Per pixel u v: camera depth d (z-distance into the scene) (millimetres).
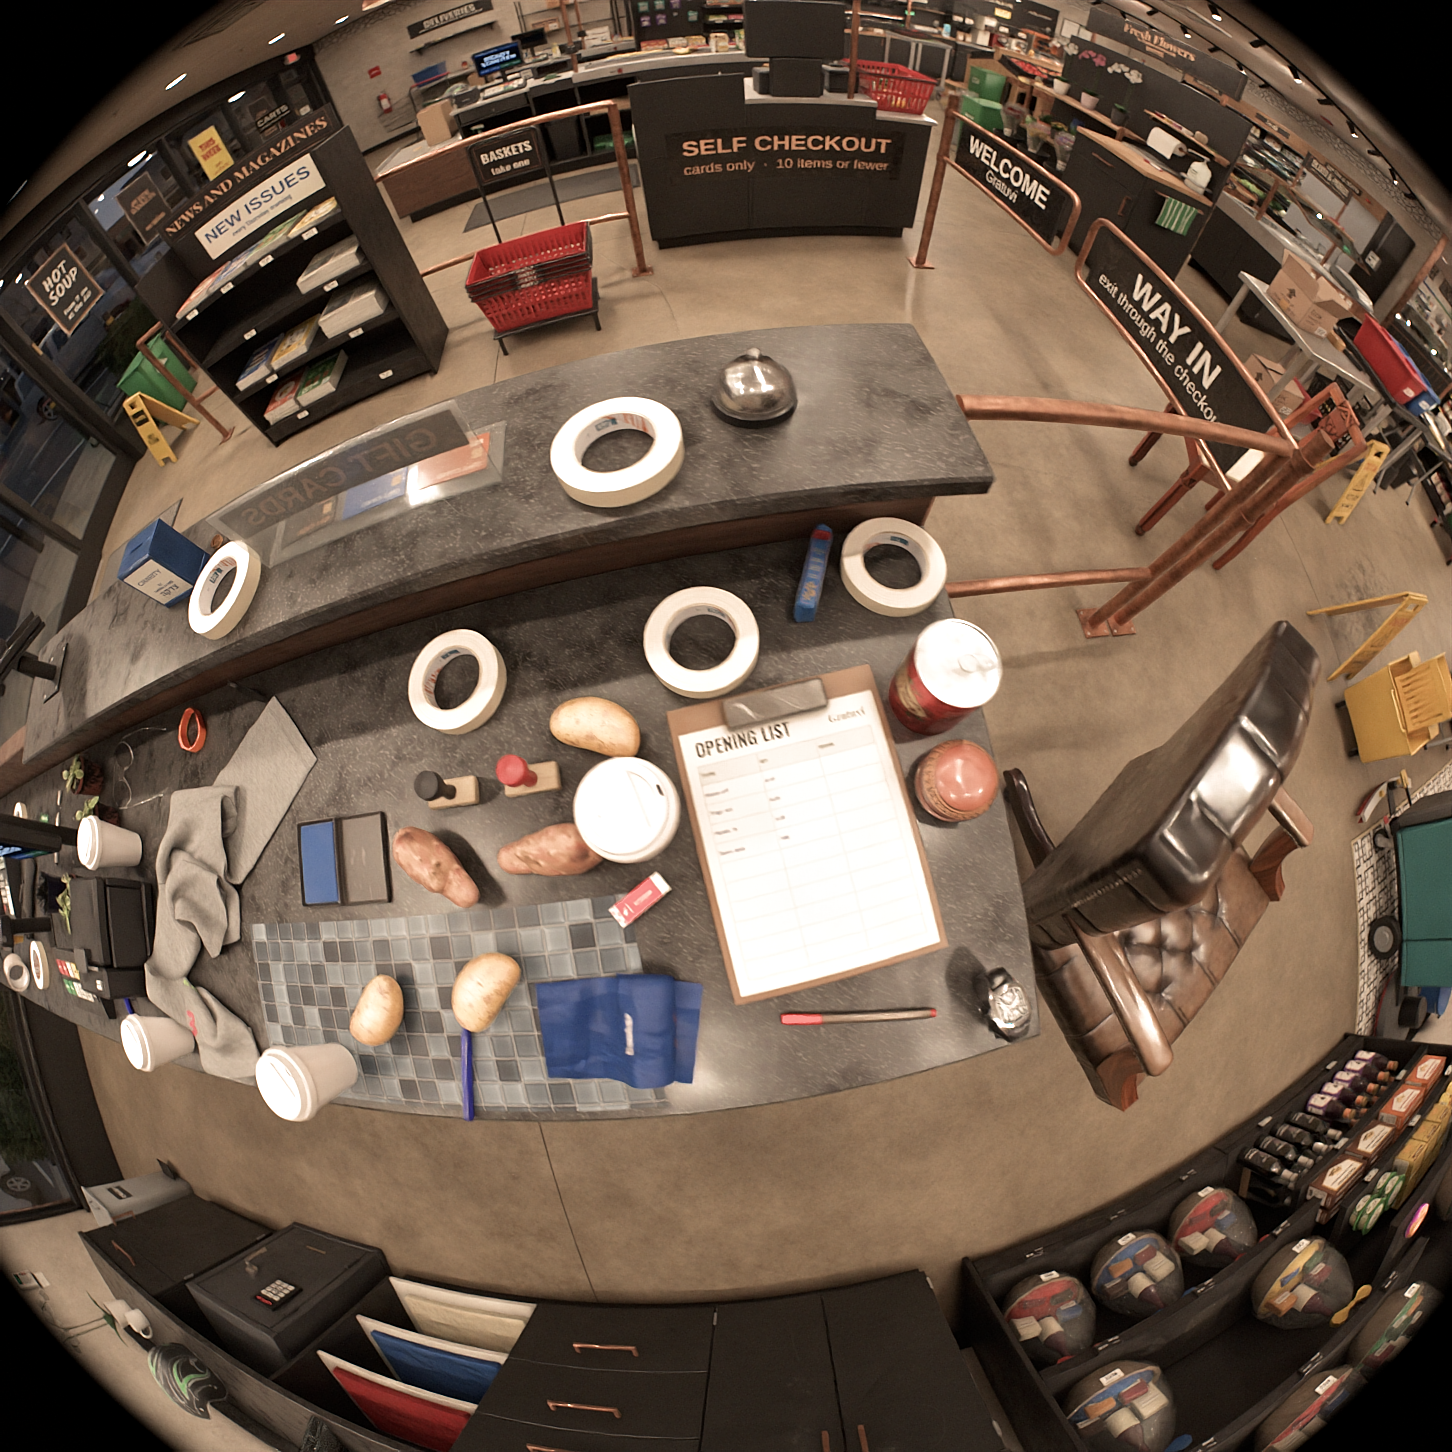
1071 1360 545
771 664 620
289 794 603
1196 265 2225
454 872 542
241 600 470
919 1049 521
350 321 1516
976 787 522
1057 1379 509
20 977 520
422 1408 505
